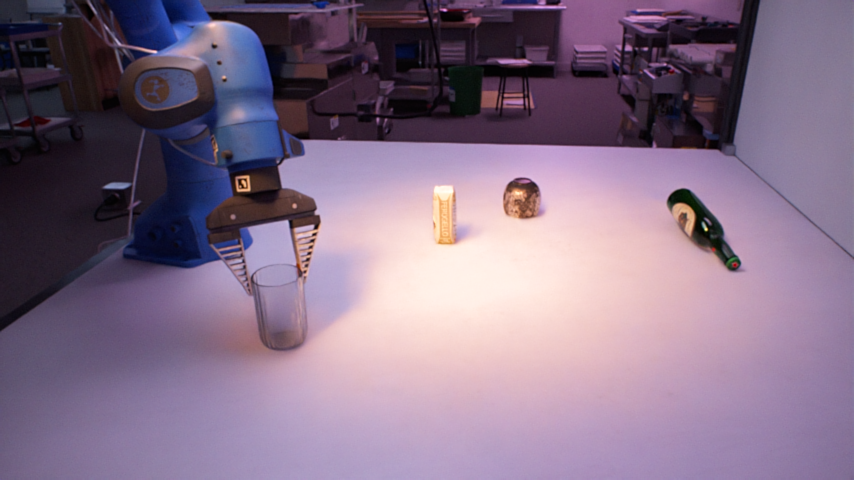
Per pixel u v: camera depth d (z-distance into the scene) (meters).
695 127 2.878
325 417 0.689
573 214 1.256
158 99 0.718
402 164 1.595
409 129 5.334
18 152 4.455
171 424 0.680
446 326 0.863
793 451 0.633
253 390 0.734
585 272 1.014
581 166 1.563
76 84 6.077
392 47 6.712
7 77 4.453
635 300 0.926
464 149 1.724
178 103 0.721
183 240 1.054
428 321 0.876
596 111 5.945
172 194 1.039
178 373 0.767
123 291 0.968
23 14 9.125
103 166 4.385
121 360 0.794
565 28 8.197
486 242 1.130
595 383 0.741
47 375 0.766
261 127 0.758
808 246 1.100
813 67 1.228
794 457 0.626
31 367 0.782
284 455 0.635
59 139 5.123
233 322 0.878
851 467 0.612
